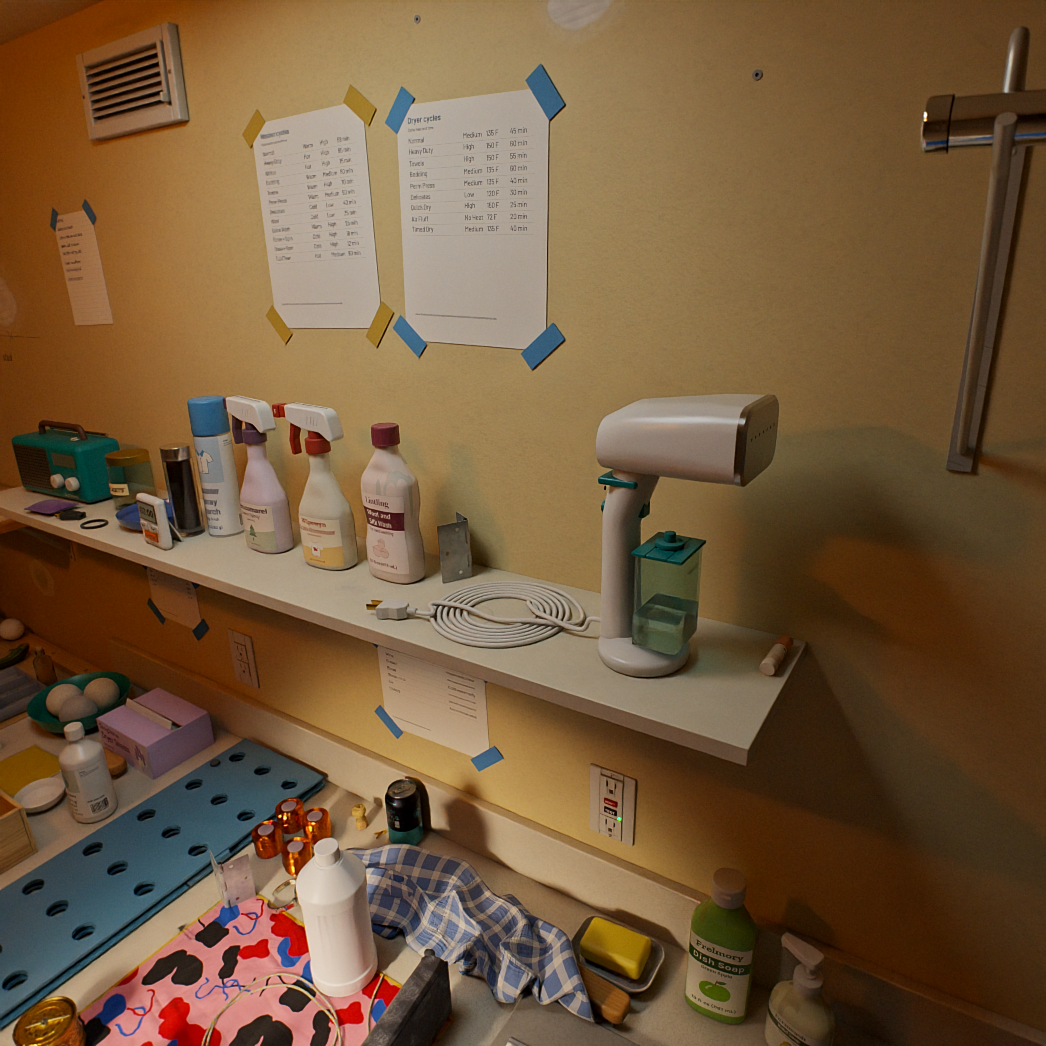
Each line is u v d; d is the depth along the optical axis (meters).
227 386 1.203
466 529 0.955
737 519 0.799
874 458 0.705
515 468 0.938
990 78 0.571
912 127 0.609
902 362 0.667
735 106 0.678
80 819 1.249
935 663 0.730
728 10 0.656
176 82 1.041
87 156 1.229
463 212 0.866
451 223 0.880
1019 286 0.602
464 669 0.779
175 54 1.032
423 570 0.970
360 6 0.859
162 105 1.074
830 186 0.656
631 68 0.717
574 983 0.894
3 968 0.954
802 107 0.649
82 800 1.233
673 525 0.842
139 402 1.359
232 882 1.075
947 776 0.756
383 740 1.259
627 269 0.782
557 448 0.896
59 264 1.373
